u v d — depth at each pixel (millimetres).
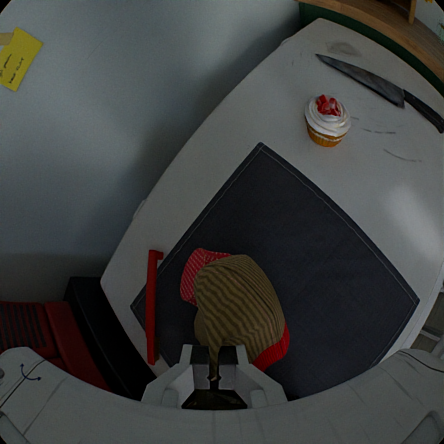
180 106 365
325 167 215
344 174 204
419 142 157
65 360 185
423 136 153
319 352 176
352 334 166
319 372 169
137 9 148
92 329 276
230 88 432
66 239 317
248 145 257
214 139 278
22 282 234
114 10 124
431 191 144
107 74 203
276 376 187
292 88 249
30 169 178
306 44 256
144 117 318
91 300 331
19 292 230
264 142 249
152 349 228
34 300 282
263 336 111
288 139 238
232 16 263
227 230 244
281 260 214
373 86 189
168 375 60
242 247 233
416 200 157
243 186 247
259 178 242
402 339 133
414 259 148
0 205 141
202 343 121
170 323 248
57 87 147
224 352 80
